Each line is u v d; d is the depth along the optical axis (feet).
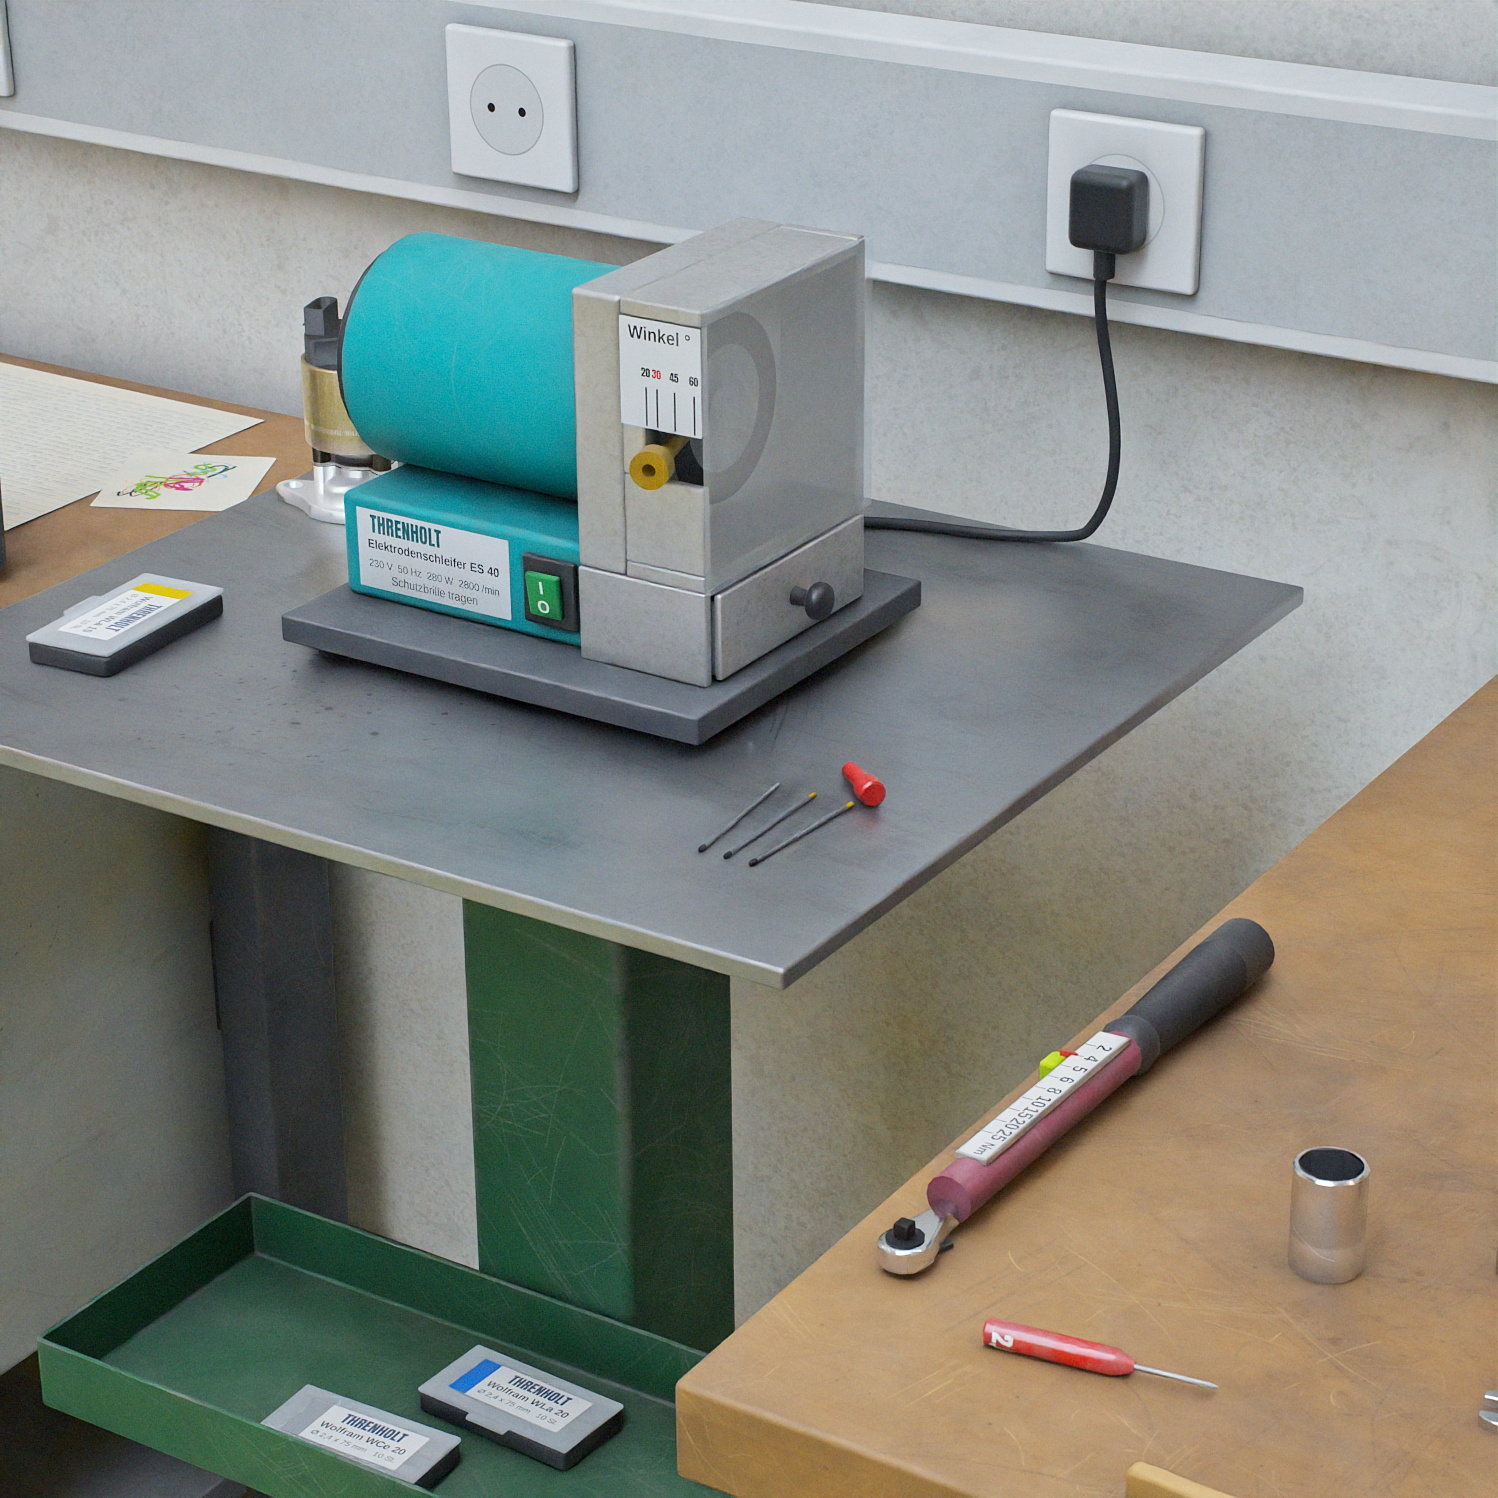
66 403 7.336
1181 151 5.811
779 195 6.303
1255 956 4.913
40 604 5.882
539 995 5.850
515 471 5.510
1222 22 5.920
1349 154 5.686
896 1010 7.036
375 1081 7.927
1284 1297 4.251
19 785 6.937
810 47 6.164
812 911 4.826
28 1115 7.172
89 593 5.926
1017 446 6.423
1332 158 5.704
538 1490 5.777
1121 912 6.656
